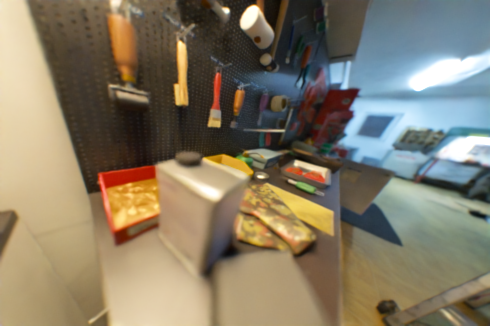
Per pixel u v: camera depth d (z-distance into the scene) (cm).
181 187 12.9
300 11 53.8
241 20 32.5
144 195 26.1
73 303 33.7
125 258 16.4
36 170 22.2
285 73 65.8
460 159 279.3
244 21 32.0
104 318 46.1
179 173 13.8
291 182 44.4
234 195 12.9
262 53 47.4
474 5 108.3
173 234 16.8
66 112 20.3
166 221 17.2
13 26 16.2
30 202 23.1
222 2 30.3
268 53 49.8
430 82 242.6
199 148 43.8
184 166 15.2
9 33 16.2
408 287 77.4
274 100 65.3
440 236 127.7
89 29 19.1
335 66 150.0
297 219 26.3
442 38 144.3
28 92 18.7
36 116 20.0
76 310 34.3
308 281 16.8
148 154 32.2
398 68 212.6
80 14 17.7
